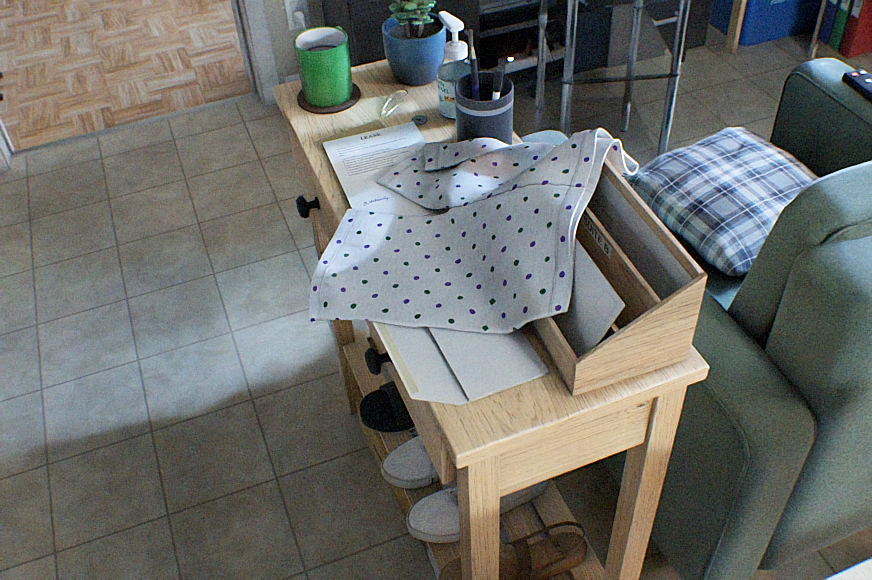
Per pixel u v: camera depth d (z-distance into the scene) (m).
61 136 2.781
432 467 1.490
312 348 2.057
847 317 1.031
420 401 0.972
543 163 1.018
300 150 1.281
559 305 0.916
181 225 2.417
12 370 2.048
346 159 1.221
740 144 1.685
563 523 1.376
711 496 1.221
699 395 1.184
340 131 1.282
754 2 2.867
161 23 3.329
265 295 2.196
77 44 3.241
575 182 0.985
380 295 1.018
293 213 2.431
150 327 2.132
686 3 1.964
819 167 1.752
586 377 0.890
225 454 1.845
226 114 2.825
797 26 3.013
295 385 1.976
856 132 1.634
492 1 2.561
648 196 1.631
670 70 2.094
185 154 2.669
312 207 1.285
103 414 1.939
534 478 0.994
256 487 1.782
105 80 3.030
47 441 1.890
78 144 2.741
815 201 1.094
